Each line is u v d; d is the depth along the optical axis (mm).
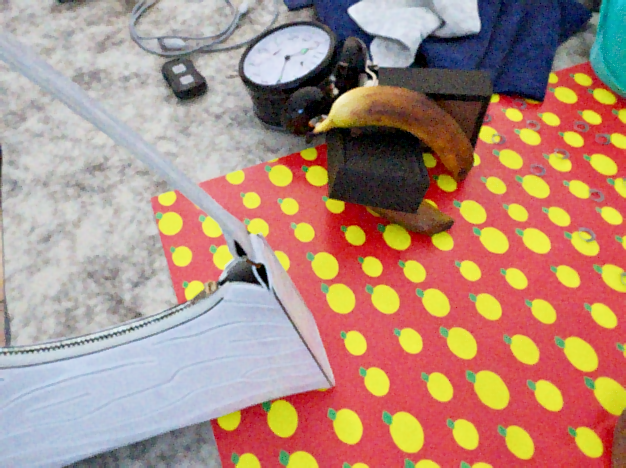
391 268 449
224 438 369
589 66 607
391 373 393
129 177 528
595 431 363
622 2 529
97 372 291
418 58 613
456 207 487
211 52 653
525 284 435
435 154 530
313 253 462
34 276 459
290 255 461
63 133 571
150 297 442
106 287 450
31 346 285
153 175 528
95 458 365
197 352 301
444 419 371
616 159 517
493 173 511
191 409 330
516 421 369
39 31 696
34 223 496
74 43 676
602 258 448
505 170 513
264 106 535
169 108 590
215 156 541
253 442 366
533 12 658
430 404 378
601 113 558
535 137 539
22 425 295
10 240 484
